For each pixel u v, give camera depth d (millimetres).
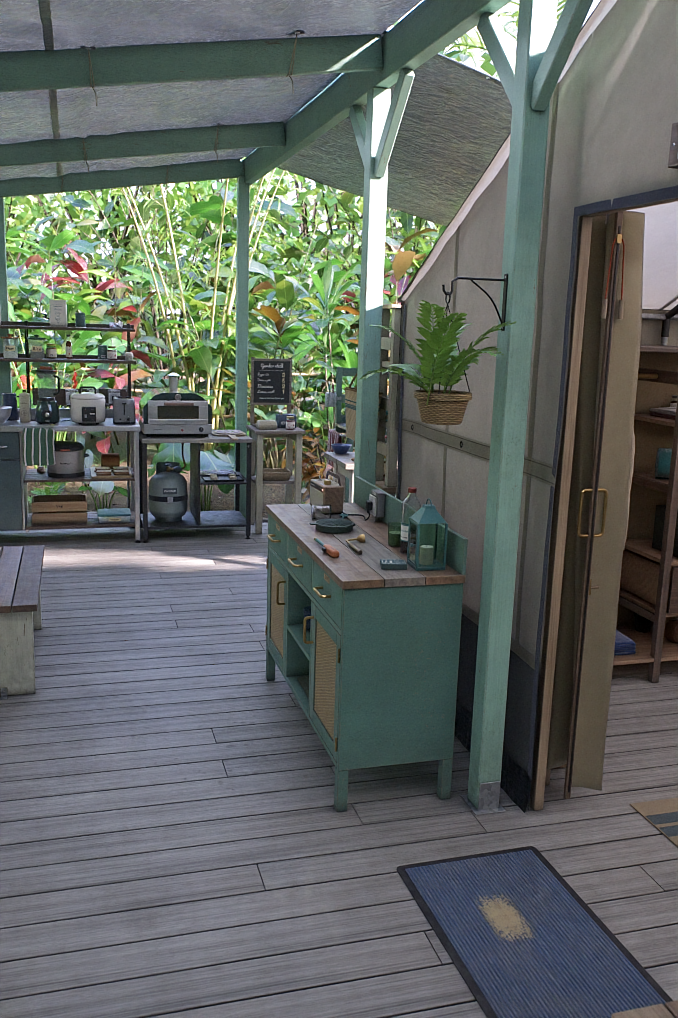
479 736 3268
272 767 3584
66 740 3754
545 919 2707
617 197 2669
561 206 2992
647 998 2400
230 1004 2342
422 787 3466
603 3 2669
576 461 3235
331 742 3312
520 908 2754
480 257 3581
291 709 4121
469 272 3677
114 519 7006
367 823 3208
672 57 2422
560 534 3113
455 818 3257
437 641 3240
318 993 2390
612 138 2686
